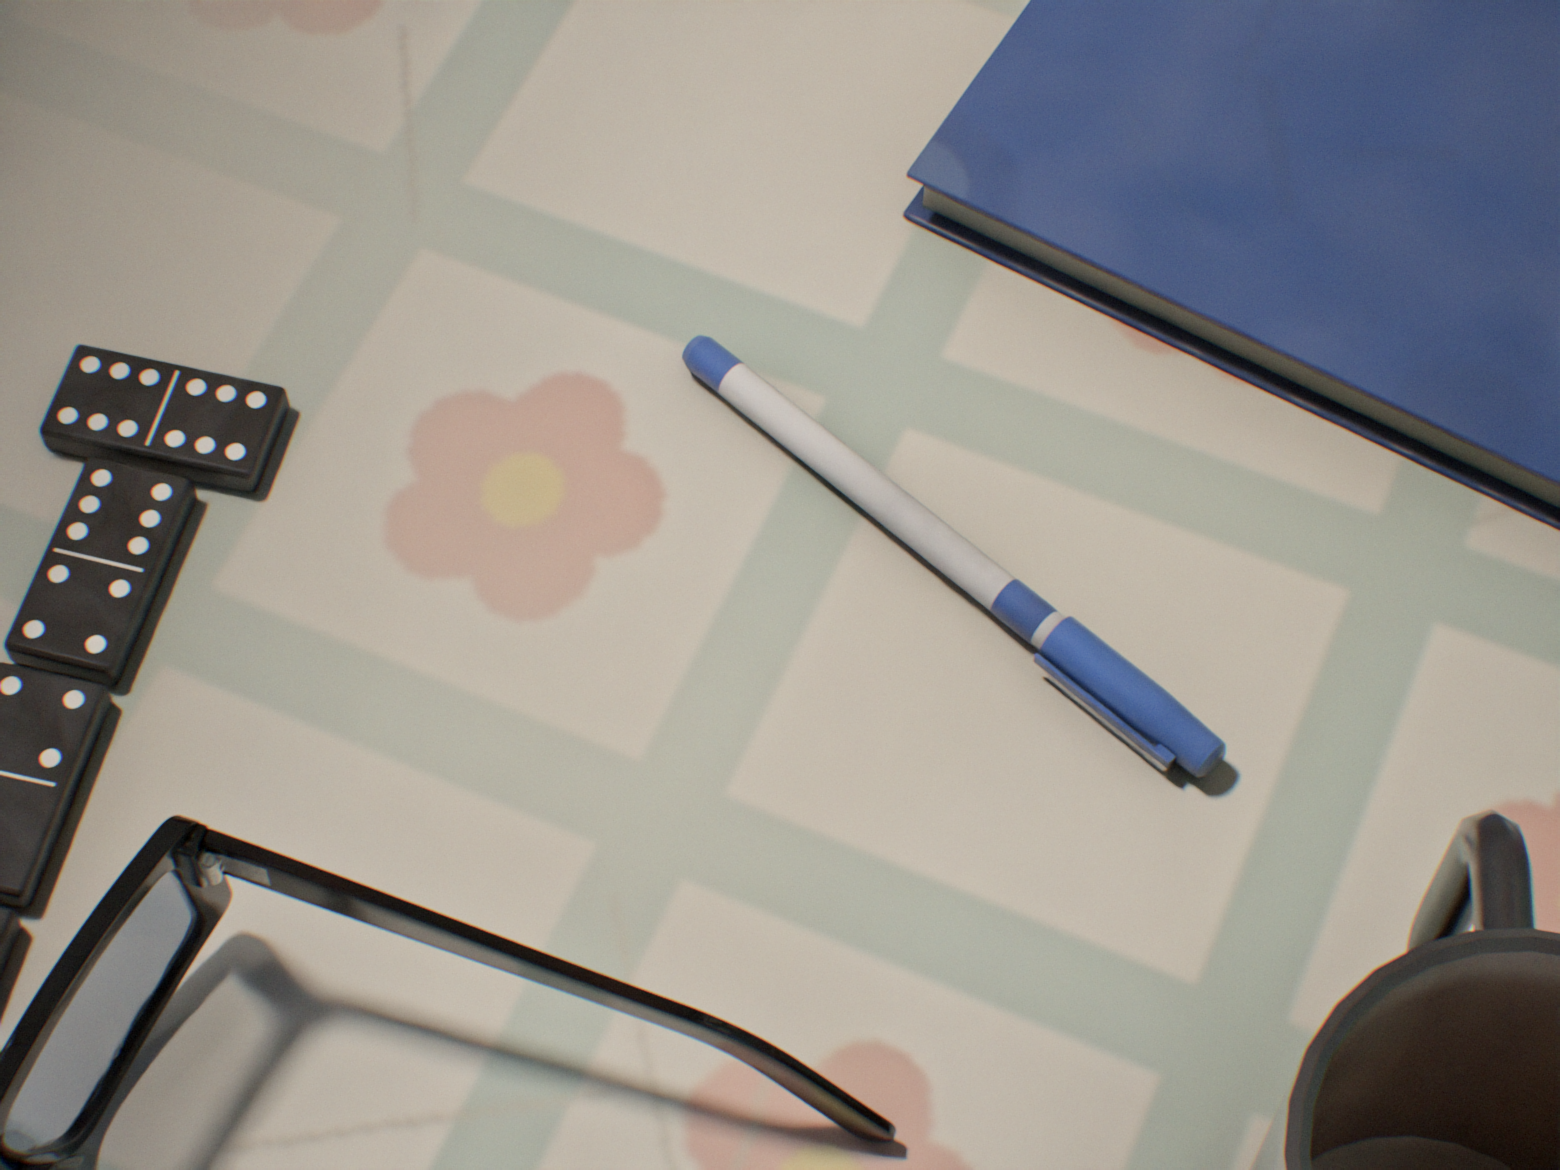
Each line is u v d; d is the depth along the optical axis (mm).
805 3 659
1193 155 617
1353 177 614
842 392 606
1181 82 627
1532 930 443
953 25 656
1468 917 495
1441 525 590
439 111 643
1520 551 587
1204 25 635
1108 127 620
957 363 610
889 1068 531
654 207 630
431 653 574
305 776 560
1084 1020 536
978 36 654
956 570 575
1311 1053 433
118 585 572
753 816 556
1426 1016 463
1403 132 620
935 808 558
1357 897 549
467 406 603
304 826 555
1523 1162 512
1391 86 626
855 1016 536
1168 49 631
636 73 649
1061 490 594
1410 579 583
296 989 538
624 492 593
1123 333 614
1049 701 569
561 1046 533
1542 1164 508
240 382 596
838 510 591
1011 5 659
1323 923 546
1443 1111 507
